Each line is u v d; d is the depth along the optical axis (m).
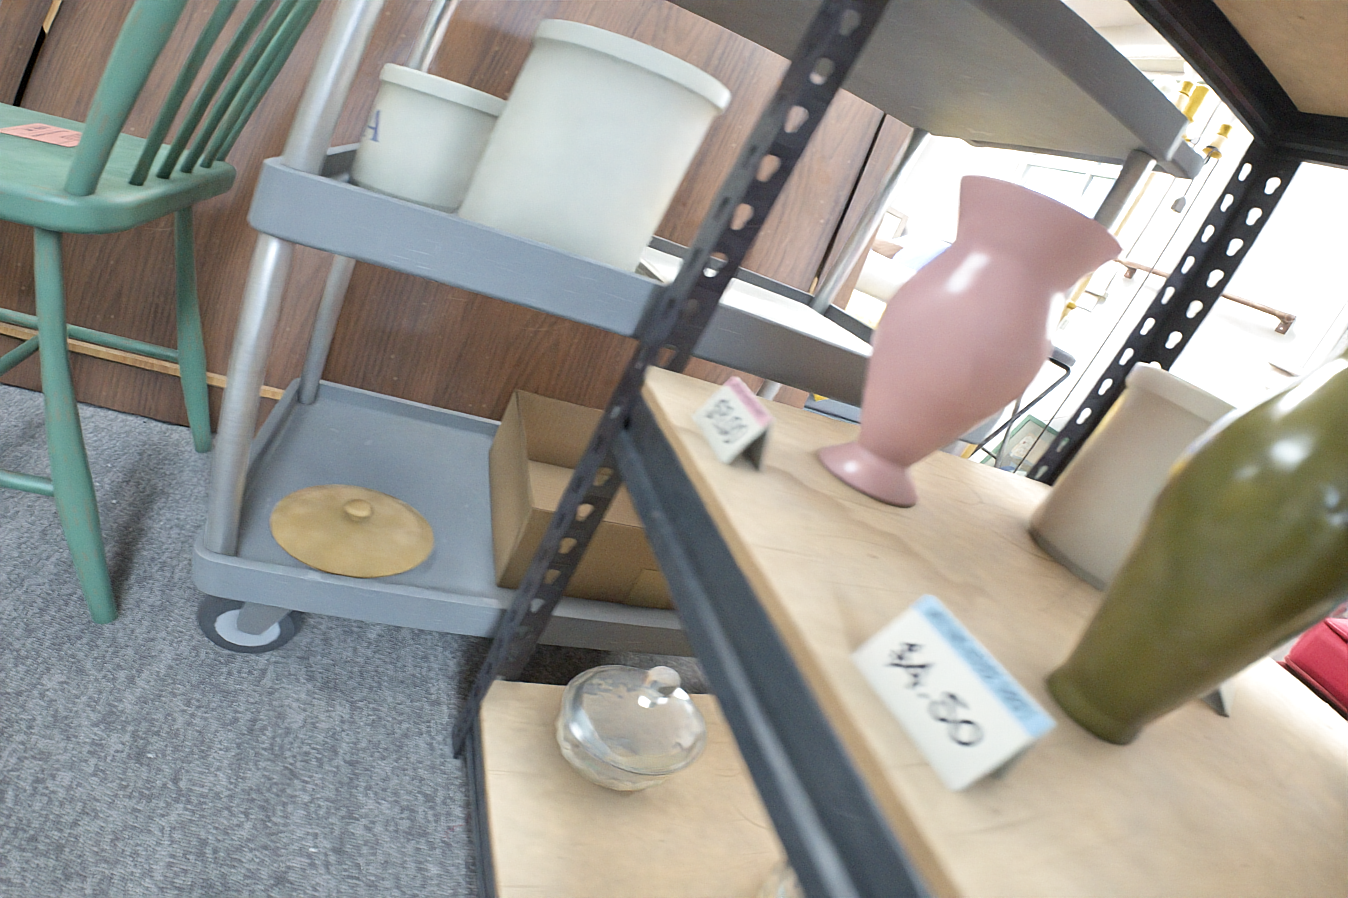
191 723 0.480
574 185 0.437
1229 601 0.179
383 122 0.486
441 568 0.630
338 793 0.489
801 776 0.195
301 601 0.515
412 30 0.788
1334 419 0.165
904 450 0.368
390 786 0.518
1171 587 0.195
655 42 0.910
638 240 0.495
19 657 0.441
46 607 0.499
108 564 0.582
